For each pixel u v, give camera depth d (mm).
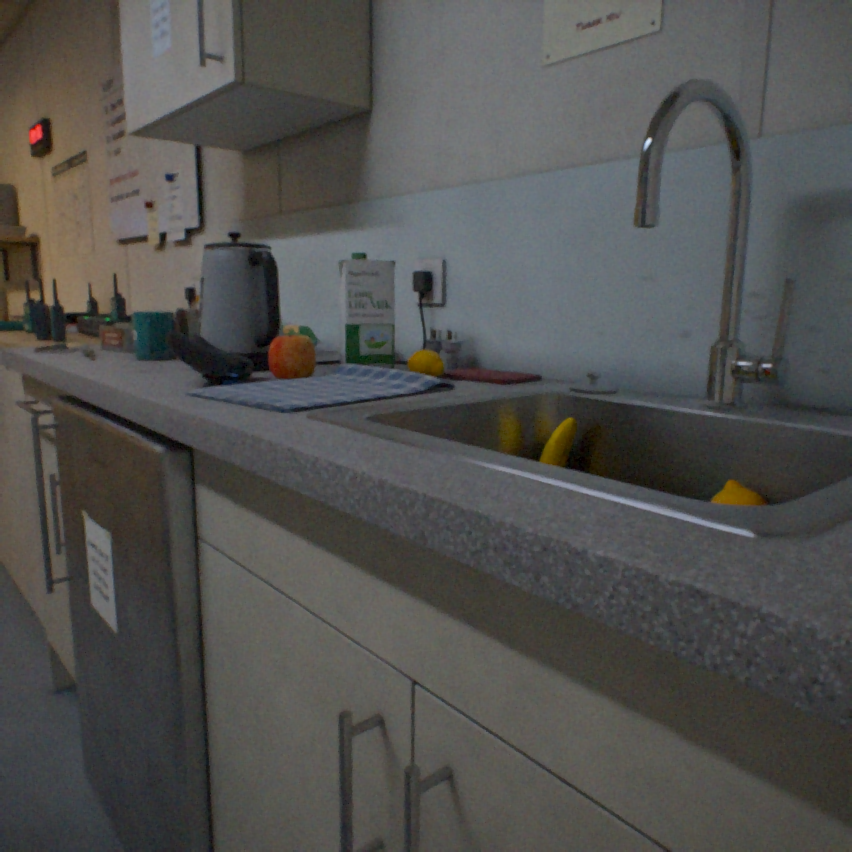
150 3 1518
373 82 1446
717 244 924
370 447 636
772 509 454
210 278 1218
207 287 1223
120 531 1073
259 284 1228
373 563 622
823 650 296
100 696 1287
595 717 447
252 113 1498
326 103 1413
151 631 1009
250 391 934
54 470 1556
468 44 1232
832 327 829
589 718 451
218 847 1009
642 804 426
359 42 1417
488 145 1222
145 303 2624
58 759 1594
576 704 458
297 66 1340
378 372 1073
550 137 1119
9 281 4501
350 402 887
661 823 417
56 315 1998
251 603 830
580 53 1057
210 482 886
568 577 399
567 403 990
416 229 1384
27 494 2046
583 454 975
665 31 953
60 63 3124
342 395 916
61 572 1615
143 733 1097
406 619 593
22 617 2283
